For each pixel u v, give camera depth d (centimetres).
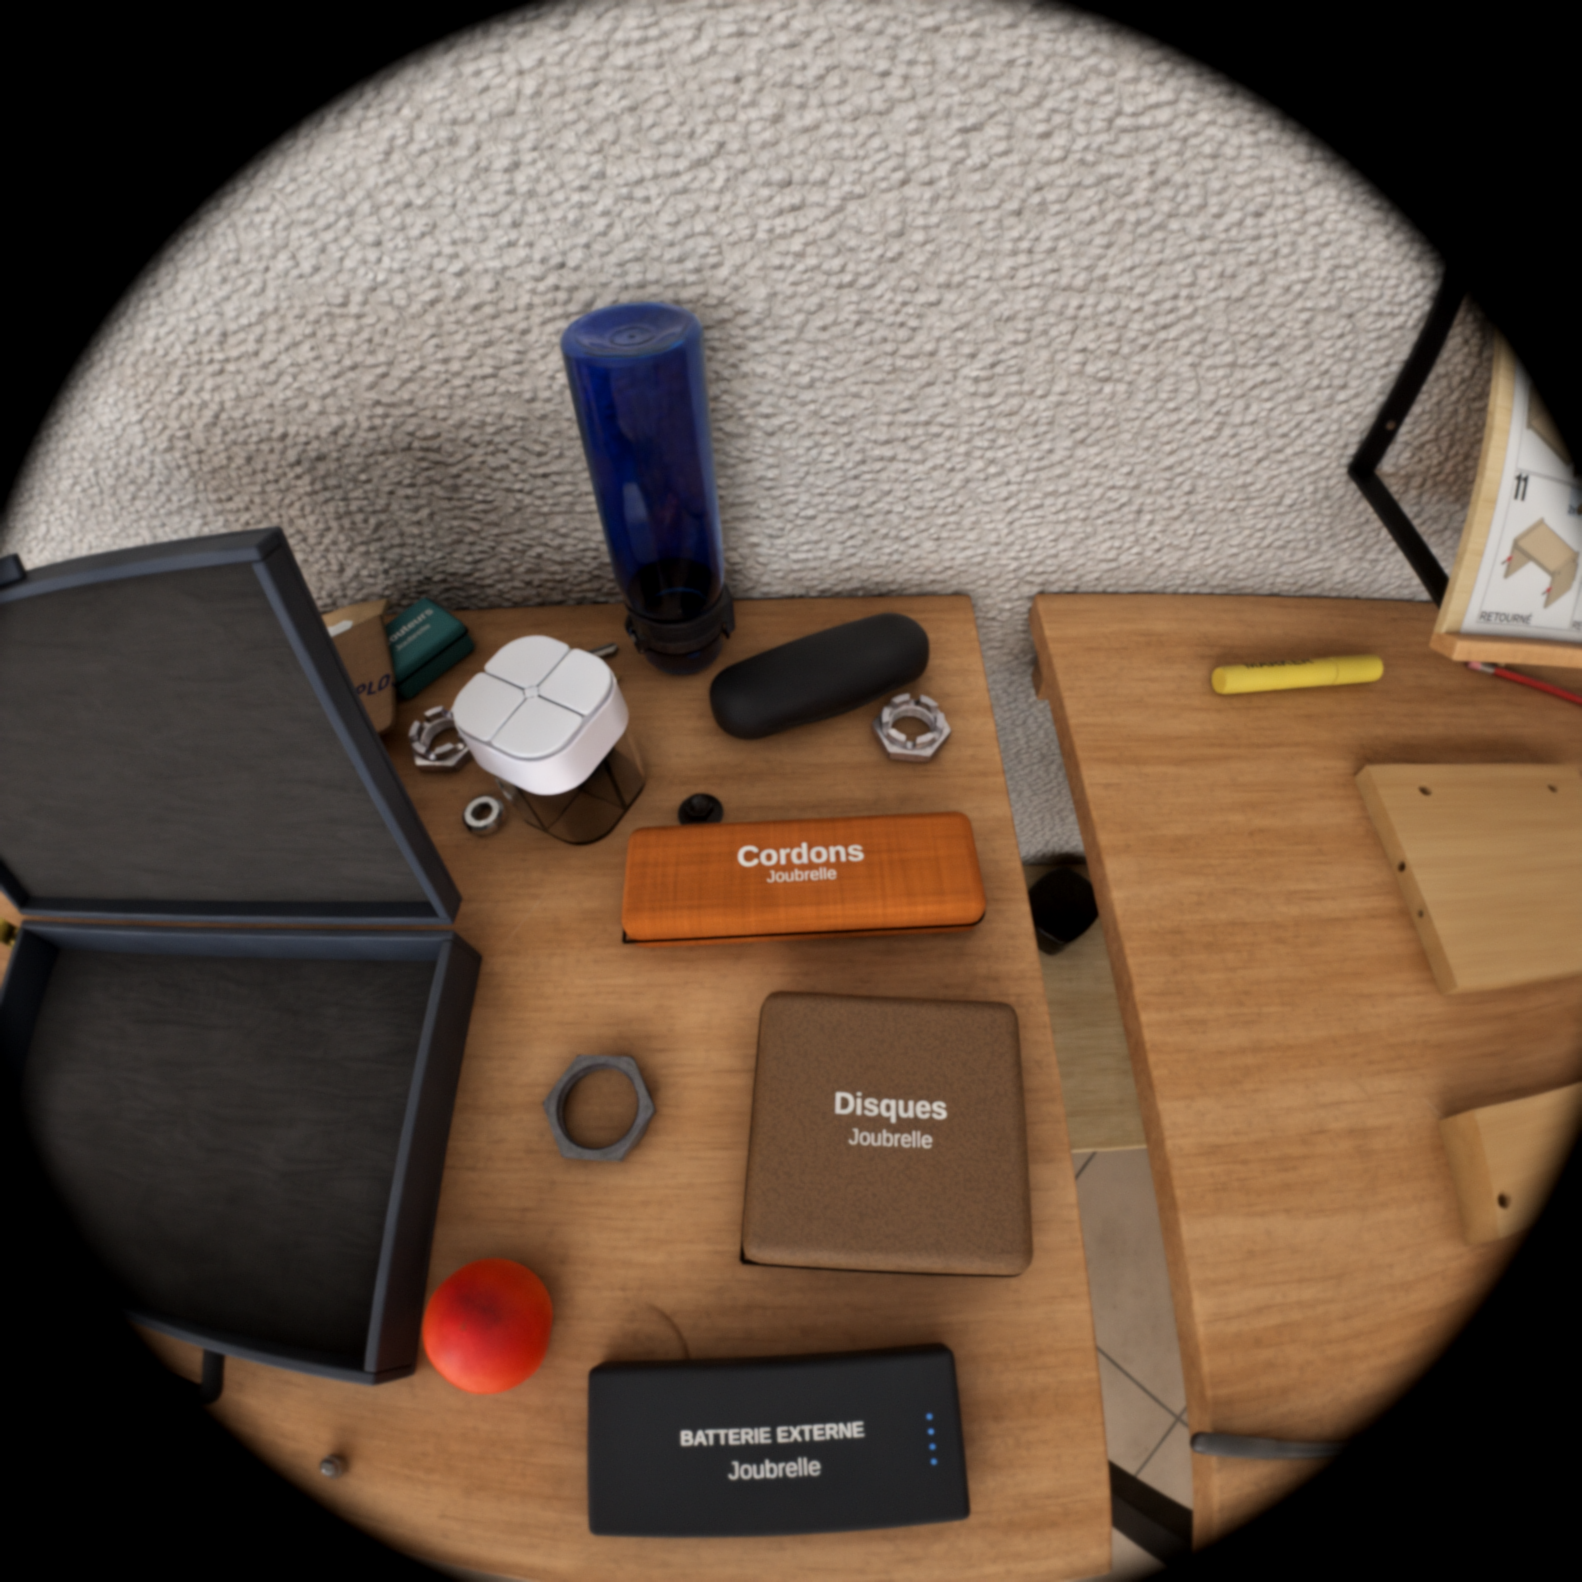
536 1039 39.6
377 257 35.0
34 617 26.2
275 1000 40.1
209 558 23.9
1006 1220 31.3
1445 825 43.3
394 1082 37.7
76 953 41.6
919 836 41.3
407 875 37.6
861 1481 27.1
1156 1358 90.7
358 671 49.8
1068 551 53.4
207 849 36.3
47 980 40.5
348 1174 35.2
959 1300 32.6
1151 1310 94.0
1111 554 53.6
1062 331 39.6
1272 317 37.9
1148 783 47.2
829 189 33.5
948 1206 31.7
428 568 53.9
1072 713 50.3
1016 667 64.3
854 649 48.5
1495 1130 32.2
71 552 49.5
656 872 40.5
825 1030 36.0
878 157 32.2
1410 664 52.4
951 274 37.1
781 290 37.9
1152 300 37.7
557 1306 32.8
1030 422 44.6
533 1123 37.3
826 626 55.2
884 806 46.8
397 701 52.5
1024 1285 32.8
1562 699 50.5
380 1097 37.3
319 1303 31.9
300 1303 31.9
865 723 50.3
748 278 37.3
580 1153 35.2
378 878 37.8
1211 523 50.8
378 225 33.5
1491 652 36.0
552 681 39.8
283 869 37.3
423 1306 32.6
